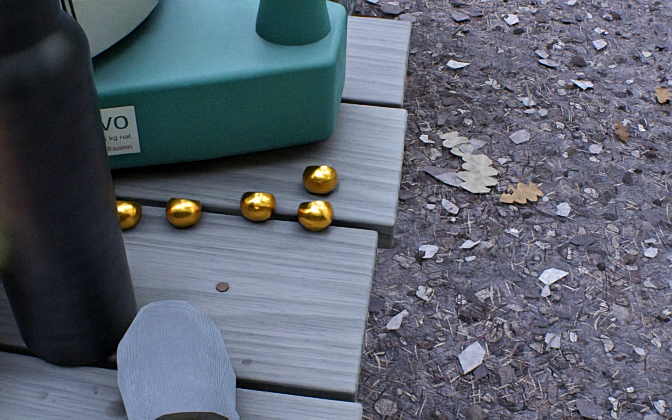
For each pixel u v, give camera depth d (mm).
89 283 451
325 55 580
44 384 480
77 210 418
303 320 521
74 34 381
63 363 485
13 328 510
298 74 575
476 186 1257
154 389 409
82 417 465
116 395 477
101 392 478
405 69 724
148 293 535
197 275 547
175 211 567
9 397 472
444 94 1426
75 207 416
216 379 423
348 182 614
